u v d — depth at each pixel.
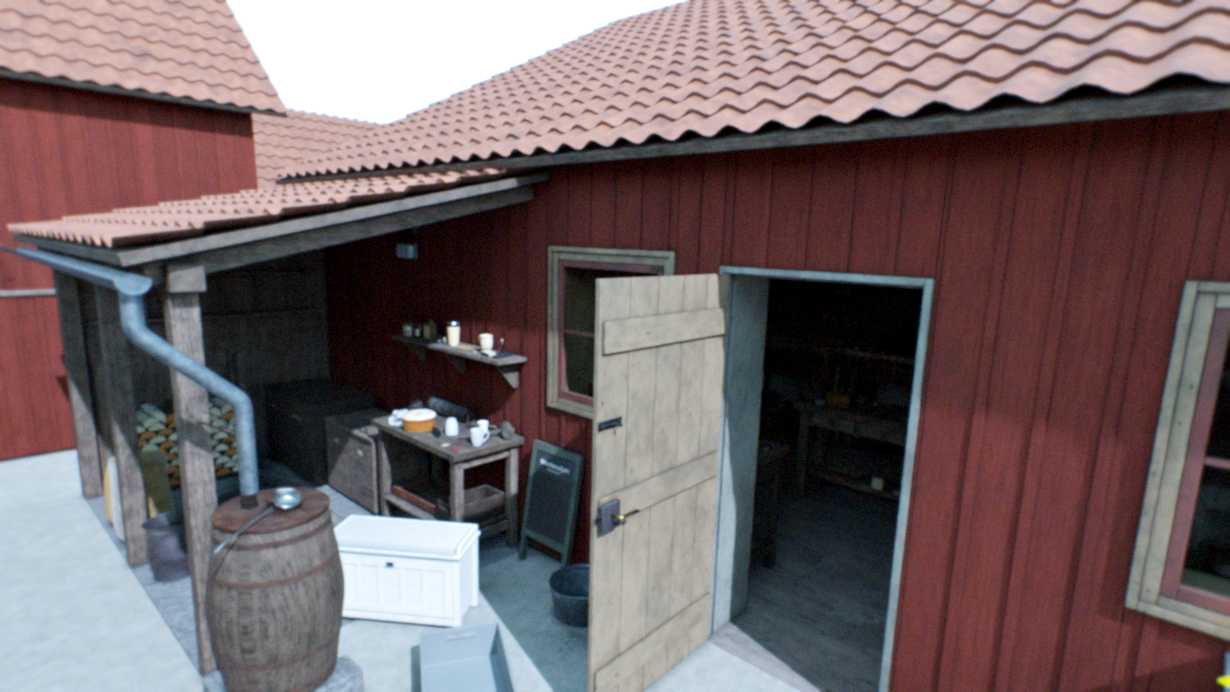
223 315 5.743
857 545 4.778
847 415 5.225
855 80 2.947
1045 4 2.926
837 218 2.816
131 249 2.686
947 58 2.703
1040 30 2.724
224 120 7.703
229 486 5.527
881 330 7.257
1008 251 2.394
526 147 3.756
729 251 3.197
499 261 4.480
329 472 5.505
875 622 3.814
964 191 2.469
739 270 3.157
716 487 3.463
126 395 4.024
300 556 2.788
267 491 3.077
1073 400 2.312
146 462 4.625
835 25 4.057
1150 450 2.184
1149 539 2.210
